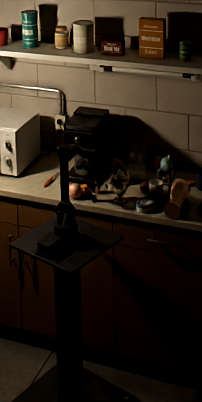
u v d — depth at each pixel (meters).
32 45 4.654
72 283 3.882
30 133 4.688
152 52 4.353
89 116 4.509
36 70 4.877
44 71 4.854
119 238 3.882
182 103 4.499
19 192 4.361
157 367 4.274
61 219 3.863
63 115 4.815
